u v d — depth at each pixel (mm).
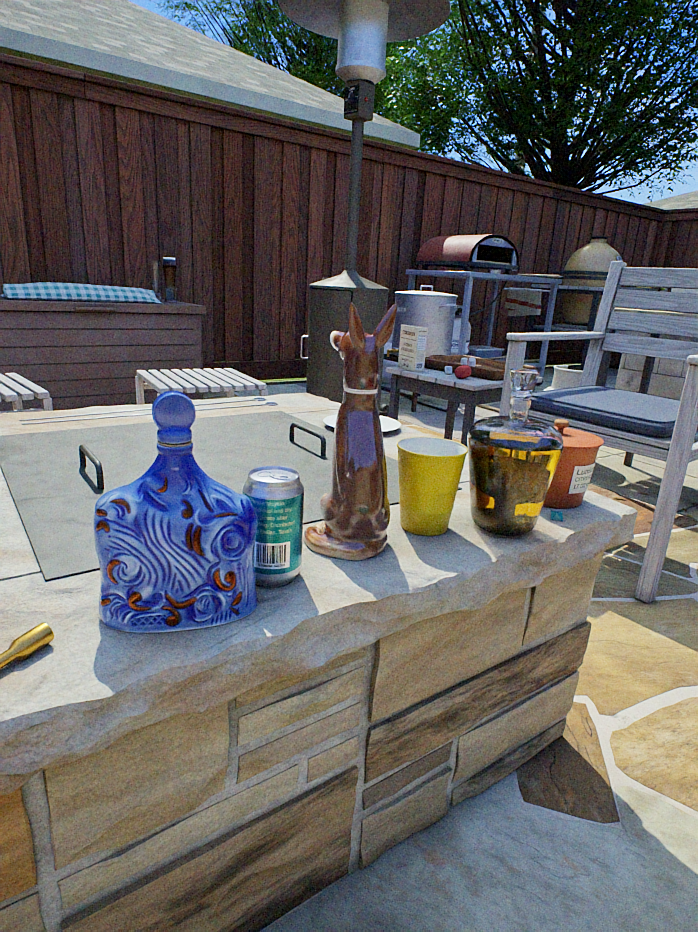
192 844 612
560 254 6235
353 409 687
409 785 822
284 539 607
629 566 1765
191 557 523
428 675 757
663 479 1470
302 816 691
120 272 3761
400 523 815
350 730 711
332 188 4468
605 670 1266
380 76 2812
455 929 738
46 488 858
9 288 2941
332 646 604
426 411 3782
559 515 859
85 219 3549
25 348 2928
